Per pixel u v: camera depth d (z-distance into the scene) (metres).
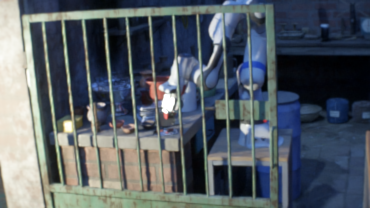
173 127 2.776
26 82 2.644
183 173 2.489
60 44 2.932
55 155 2.911
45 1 2.776
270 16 2.186
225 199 2.450
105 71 3.461
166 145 2.623
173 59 4.666
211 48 5.769
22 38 2.595
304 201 3.866
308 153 4.786
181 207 2.542
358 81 5.905
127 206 2.625
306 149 4.886
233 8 2.221
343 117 5.495
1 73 2.672
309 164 4.536
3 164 2.816
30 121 2.694
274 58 2.226
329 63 5.949
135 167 2.727
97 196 2.661
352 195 3.898
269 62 2.236
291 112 3.709
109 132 2.759
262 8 2.187
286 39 5.527
